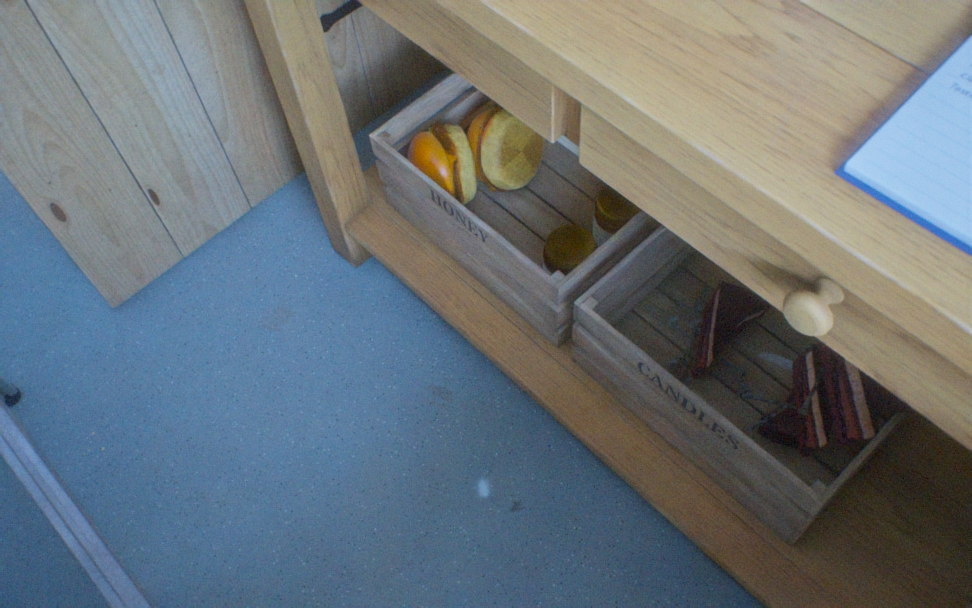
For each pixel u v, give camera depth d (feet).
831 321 1.870
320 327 4.682
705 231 2.137
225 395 4.524
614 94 1.849
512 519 4.126
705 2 1.945
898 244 1.620
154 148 4.284
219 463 4.348
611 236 4.116
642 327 4.075
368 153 5.229
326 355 4.600
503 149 4.216
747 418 3.832
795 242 1.722
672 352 4.005
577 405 3.949
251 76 4.426
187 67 4.127
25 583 4.121
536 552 4.046
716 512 3.681
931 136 1.694
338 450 4.343
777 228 1.735
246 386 4.542
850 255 1.630
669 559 3.994
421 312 4.688
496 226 4.394
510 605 3.940
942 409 1.909
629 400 3.853
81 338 4.739
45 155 3.892
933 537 3.579
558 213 4.454
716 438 3.506
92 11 3.630
